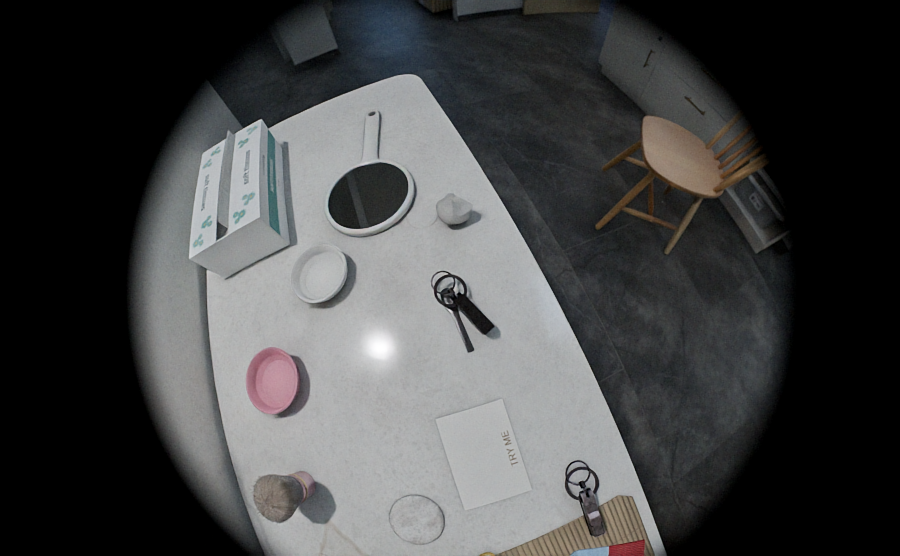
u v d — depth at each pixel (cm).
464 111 166.5
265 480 20.4
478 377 29.1
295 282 31.6
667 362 112.9
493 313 31.2
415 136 40.3
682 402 106.6
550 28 211.7
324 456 26.7
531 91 172.9
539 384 28.6
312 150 40.9
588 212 138.7
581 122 161.5
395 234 34.8
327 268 33.3
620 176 146.5
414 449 26.9
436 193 36.5
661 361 113.3
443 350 30.1
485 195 36.1
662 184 144.5
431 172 37.7
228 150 31.8
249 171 31.2
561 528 23.3
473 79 179.3
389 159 39.0
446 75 182.4
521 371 29.1
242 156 32.5
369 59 198.7
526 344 30.0
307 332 31.2
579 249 132.1
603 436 26.4
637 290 124.5
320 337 31.0
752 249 129.4
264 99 192.3
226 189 29.7
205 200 30.3
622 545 21.8
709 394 106.4
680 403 106.5
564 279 127.5
